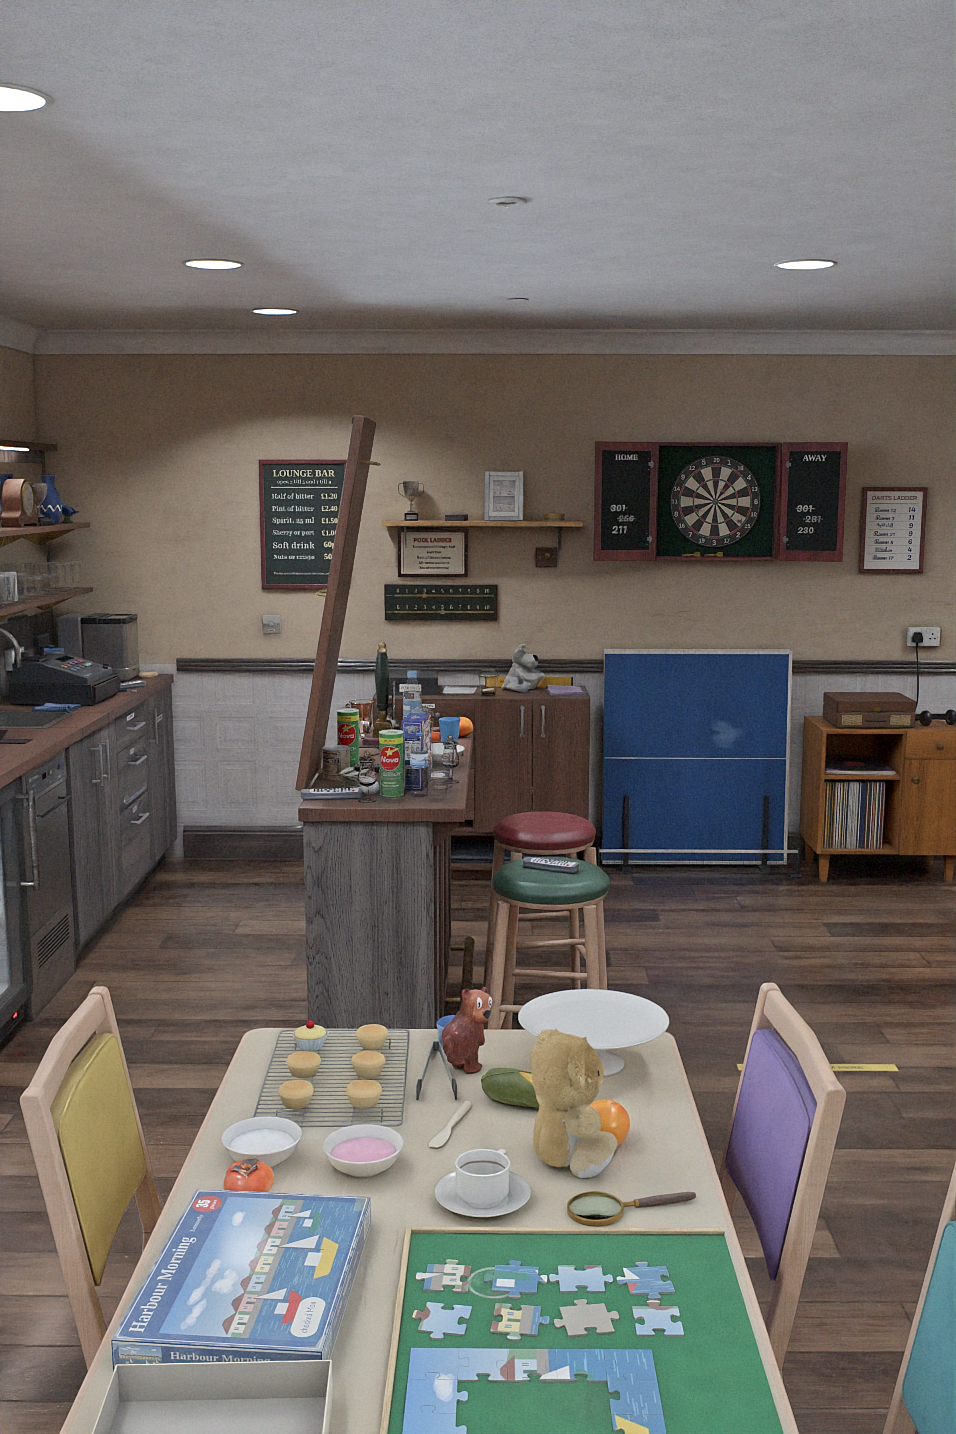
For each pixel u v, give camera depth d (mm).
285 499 6298
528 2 1942
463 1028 2449
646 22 2025
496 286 4762
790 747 6491
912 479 6267
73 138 2711
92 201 3320
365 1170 2071
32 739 4774
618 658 6318
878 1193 3475
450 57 2196
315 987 3721
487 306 5301
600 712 6470
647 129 2642
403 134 2685
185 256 4132
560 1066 2071
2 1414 2634
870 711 6069
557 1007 2571
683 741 6357
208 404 6236
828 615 6380
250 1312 1683
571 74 2287
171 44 2129
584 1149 2085
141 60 2209
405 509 6312
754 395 6208
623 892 6049
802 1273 2055
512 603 6383
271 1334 1639
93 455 6281
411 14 1993
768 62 2216
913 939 5425
